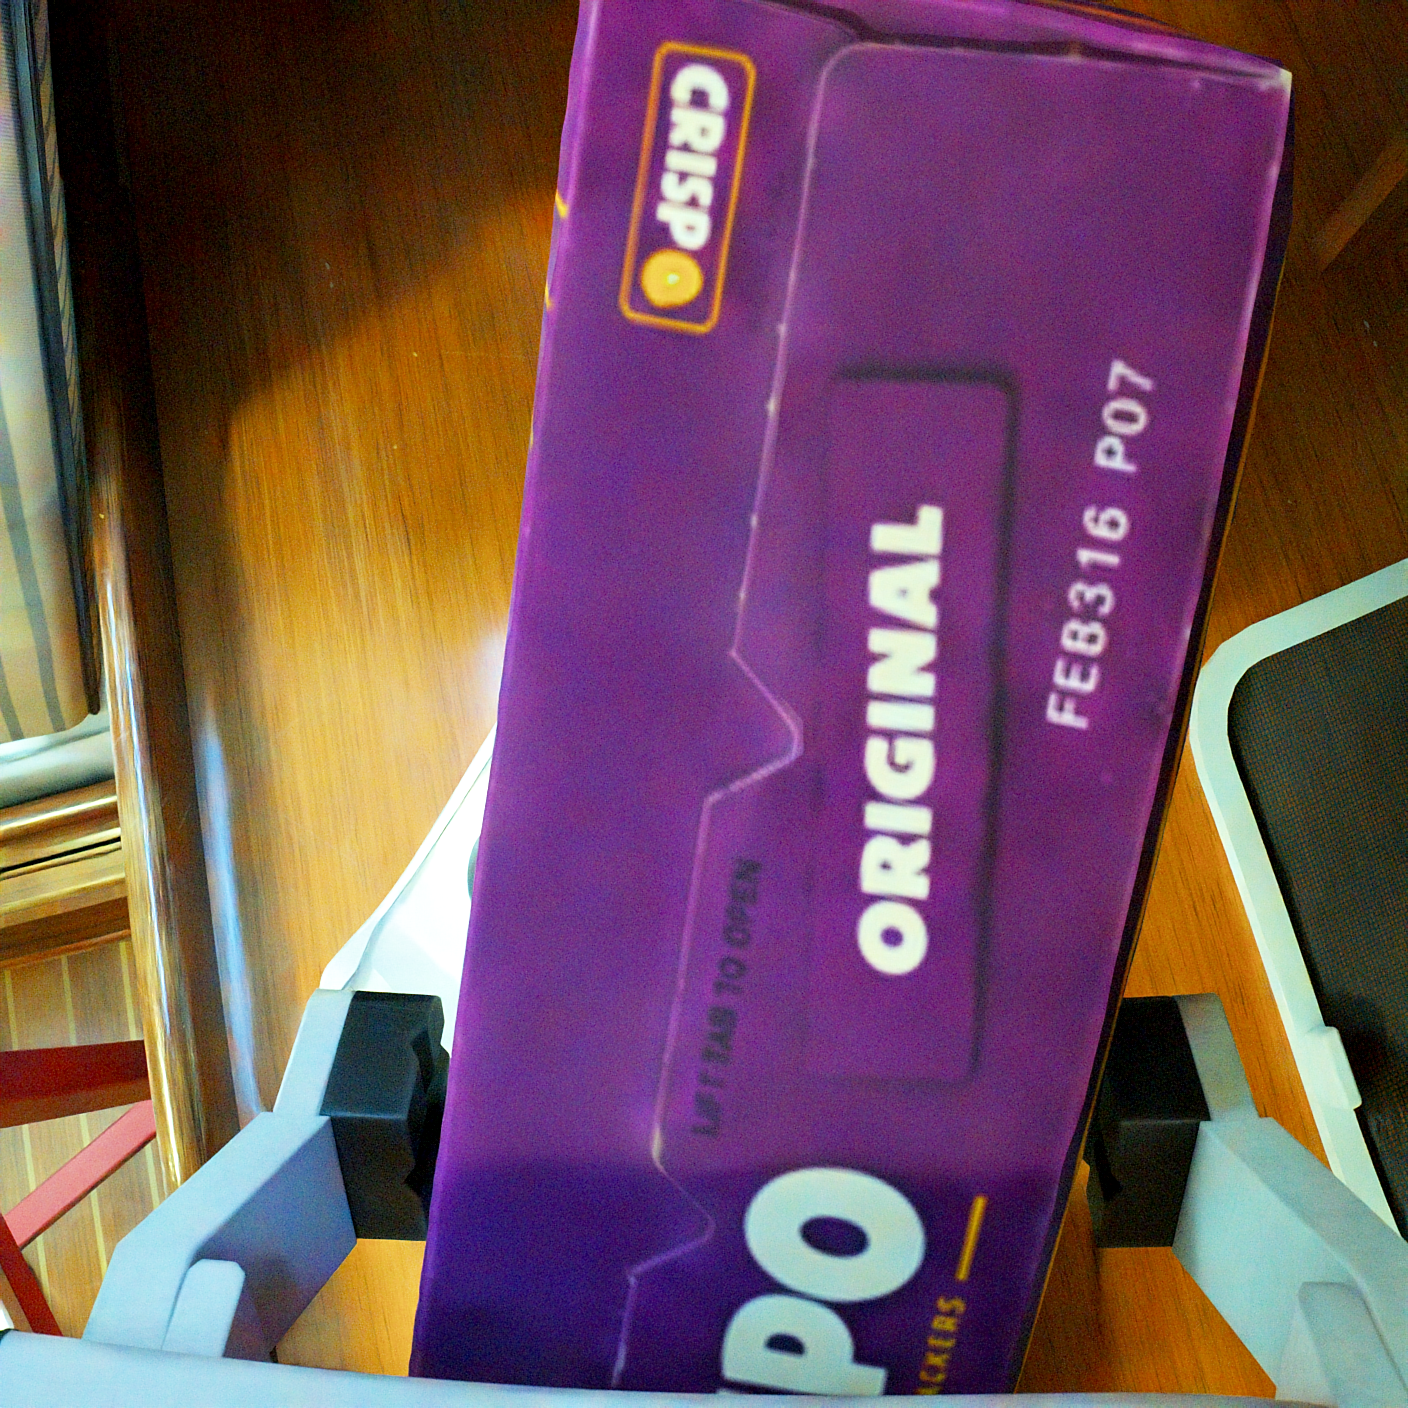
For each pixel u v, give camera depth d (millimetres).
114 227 543
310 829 490
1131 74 111
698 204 116
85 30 565
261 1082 463
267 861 488
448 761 495
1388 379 520
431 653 508
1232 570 500
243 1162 132
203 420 545
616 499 119
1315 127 558
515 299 554
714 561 119
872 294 115
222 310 560
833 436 116
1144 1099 130
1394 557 498
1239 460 118
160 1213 126
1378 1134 430
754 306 117
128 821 456
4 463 440
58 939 1158
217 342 555
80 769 826
